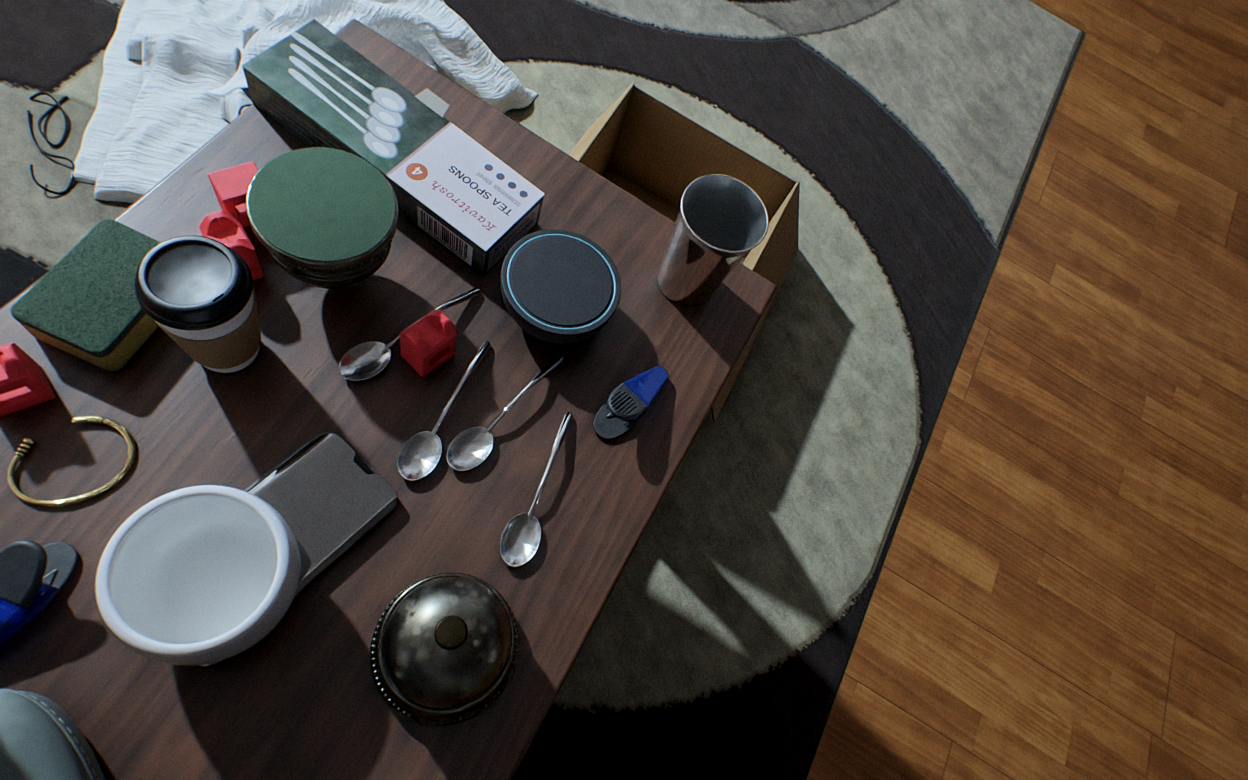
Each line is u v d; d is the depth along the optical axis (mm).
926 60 1788
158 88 1234
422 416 597
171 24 1260
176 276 484
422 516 567
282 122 660
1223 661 1358
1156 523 1441
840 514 1279
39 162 1178
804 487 1282
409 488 573
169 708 486
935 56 1801
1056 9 1998
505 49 1491
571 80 1502
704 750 1082
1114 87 1930
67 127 1205
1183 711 1302
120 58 1264
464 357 624
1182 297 1696
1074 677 1277
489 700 516
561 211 704
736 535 1218
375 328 615
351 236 539
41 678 478
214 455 549
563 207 706
